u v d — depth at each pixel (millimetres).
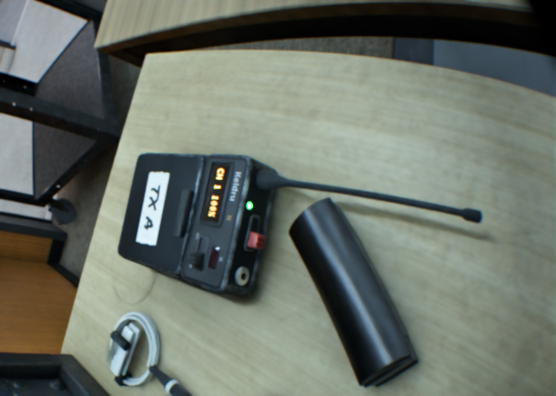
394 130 159
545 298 100
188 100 272
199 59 266
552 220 98
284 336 202
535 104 100
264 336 211
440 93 139
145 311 286
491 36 138
